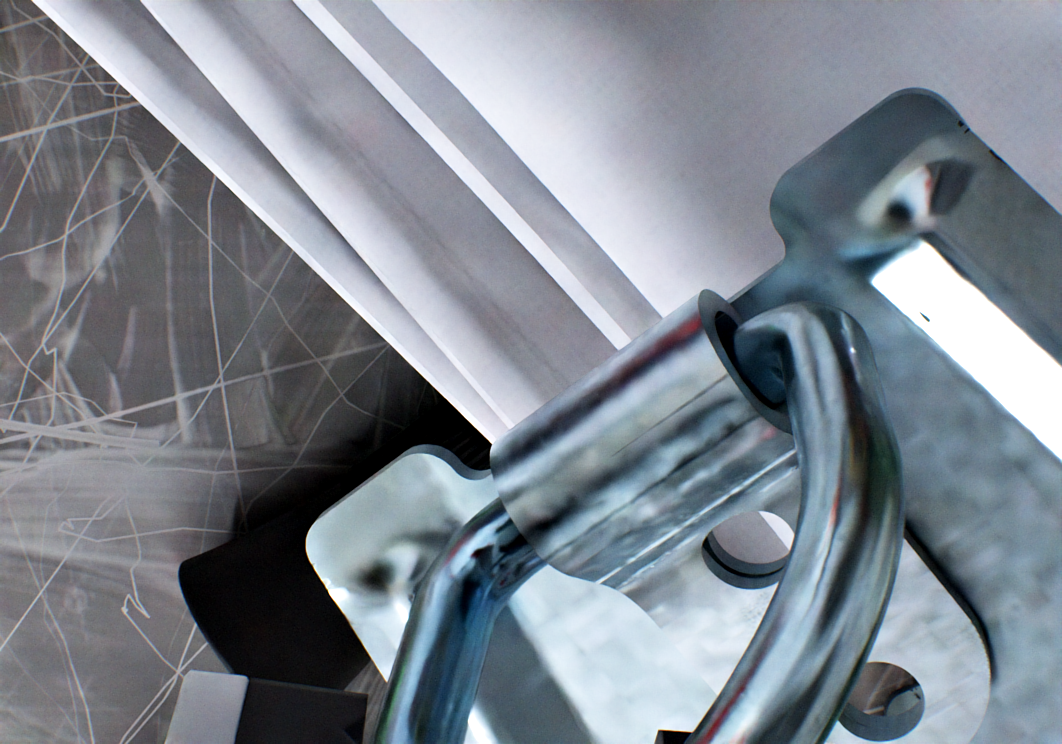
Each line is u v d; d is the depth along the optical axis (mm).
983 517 197
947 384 194
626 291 276
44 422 366
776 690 142
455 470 208
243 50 286
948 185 186
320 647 345
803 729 142
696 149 266
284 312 366
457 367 283
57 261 360
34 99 354
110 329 363
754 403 185
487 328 280
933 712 203
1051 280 187
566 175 268
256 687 163
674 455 187
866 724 208
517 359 279
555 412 194
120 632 375
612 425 189
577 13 265
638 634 209
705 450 186
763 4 269
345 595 215
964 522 198
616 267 277
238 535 373
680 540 198
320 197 284
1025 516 196
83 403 366
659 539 196
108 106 355
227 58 286
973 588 200
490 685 213
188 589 347
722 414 185
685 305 190
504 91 267
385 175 284
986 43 269
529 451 193
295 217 297
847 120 268
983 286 187
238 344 366
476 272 282
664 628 205
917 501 198
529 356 280
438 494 209
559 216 277
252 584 345
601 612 210
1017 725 204
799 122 268
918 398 195
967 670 200
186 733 156
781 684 142
